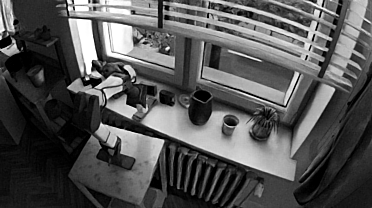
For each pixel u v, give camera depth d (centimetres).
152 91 127.6
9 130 162.1
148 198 135.9
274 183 118.0
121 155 96.4
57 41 119.8
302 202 70.1
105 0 117.3
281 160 97.7
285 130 113.5
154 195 138.2
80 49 128.3
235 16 64.1
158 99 127.9
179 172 129.2
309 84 91.0
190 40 110.8
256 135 107.5
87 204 147.4
